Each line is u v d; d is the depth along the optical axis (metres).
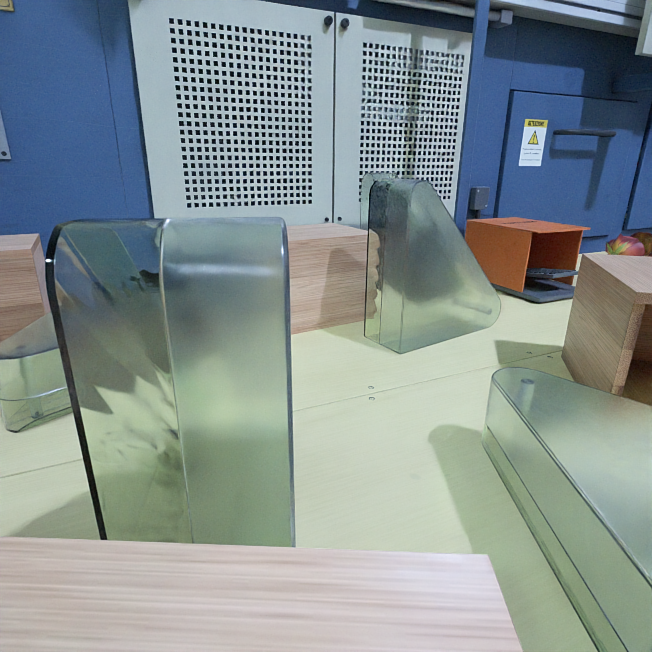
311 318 0.725
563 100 1.248
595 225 1.468
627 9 1.162
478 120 1.167
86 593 0.122
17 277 0.595
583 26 1.191
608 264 0.524
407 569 0.129
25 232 0.833
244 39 1.590
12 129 0.778
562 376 0.583
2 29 0.733
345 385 0.555
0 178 0.793
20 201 0.815
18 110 0.774
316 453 0.425
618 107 1.344
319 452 0.427
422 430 0.463
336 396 0.529
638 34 1.260
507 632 0.112
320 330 0.735
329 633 0.112
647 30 1.128
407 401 0.519
